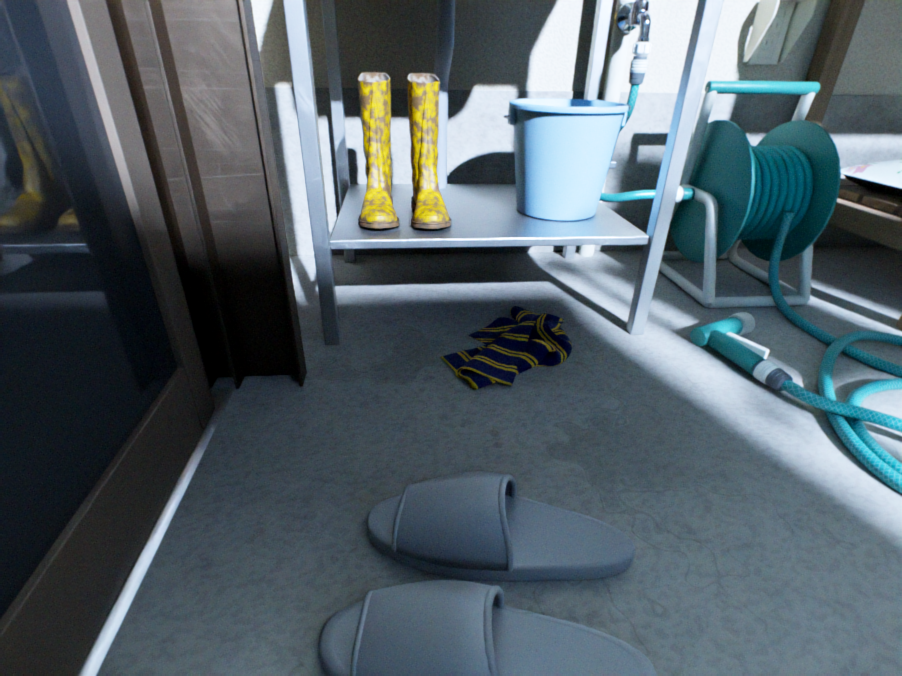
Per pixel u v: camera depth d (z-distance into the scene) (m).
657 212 0.803
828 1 1.086
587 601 0.460
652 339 0.900
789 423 0.694
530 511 0.524
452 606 0.383
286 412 0.697
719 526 0.537
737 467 0.617
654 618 0.447
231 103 0.587
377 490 0.574
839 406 0.677
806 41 1.121
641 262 0.862
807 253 1.015
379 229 0.837
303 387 0.751
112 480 0.446
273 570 0.482
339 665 0.388
